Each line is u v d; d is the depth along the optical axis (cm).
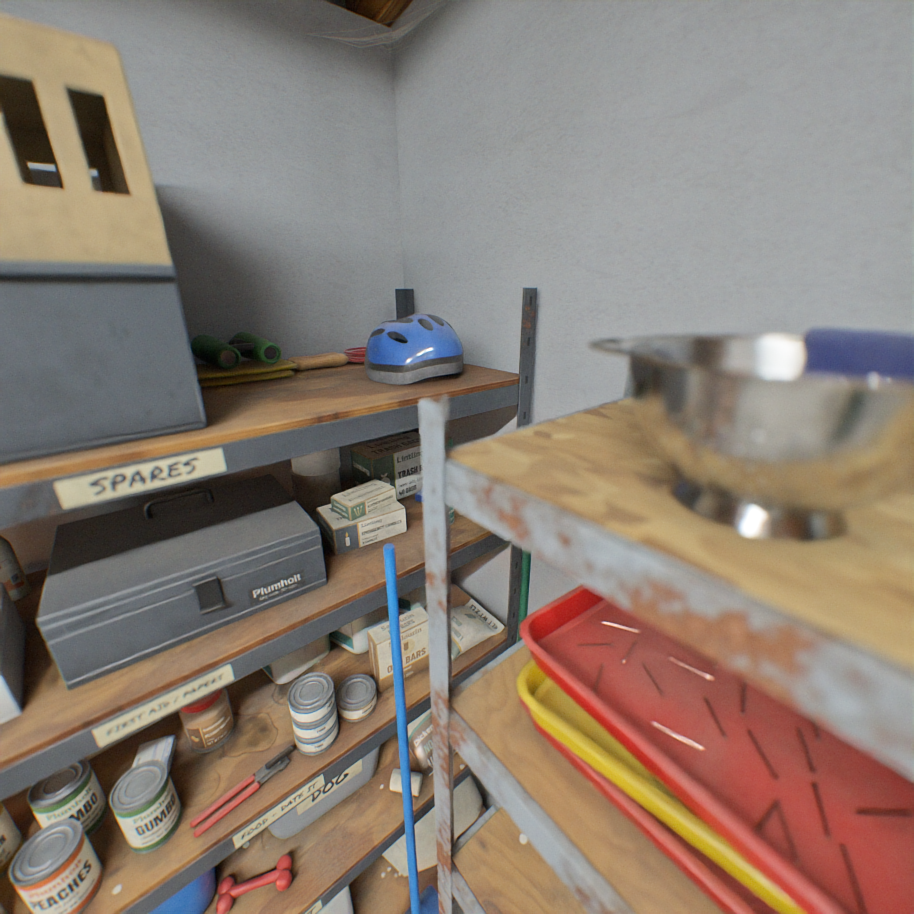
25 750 49.8
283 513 77.2
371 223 109.3
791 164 51.8
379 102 102.4
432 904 110.5
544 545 35.9
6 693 52.2
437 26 89.0
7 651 56.2
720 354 42.0
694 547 29.5
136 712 56.5
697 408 27.0
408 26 95.3
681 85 58.5
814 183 50.6
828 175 49.6
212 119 83.7
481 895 69.7
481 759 53.8
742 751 44.6
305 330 106.1
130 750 84.2
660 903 40.6
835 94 47.6
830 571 26.9
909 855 36.3
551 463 43.8
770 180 53.7
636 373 32.0
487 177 88.1
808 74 48.9
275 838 100.4
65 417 45.9
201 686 61.2
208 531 71.6
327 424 62.5
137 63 75.1
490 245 91.8
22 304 41.0
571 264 77.9
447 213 99.6
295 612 70.4
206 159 84.8
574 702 54.9
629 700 50.2
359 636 103.7
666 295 66.4
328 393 74.1
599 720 47.2
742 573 26.8
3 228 39.0
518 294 89.0
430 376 79.1
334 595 74.3
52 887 58.6
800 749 44.7
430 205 103.5
